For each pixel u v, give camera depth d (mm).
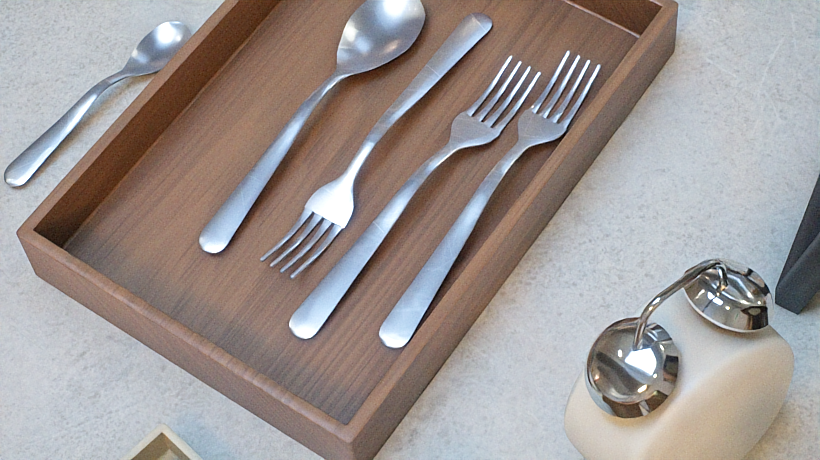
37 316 873
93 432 836
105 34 969
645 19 919
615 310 852
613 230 877
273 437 828
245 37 948
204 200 895
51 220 865
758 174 888
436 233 875
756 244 866
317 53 942
